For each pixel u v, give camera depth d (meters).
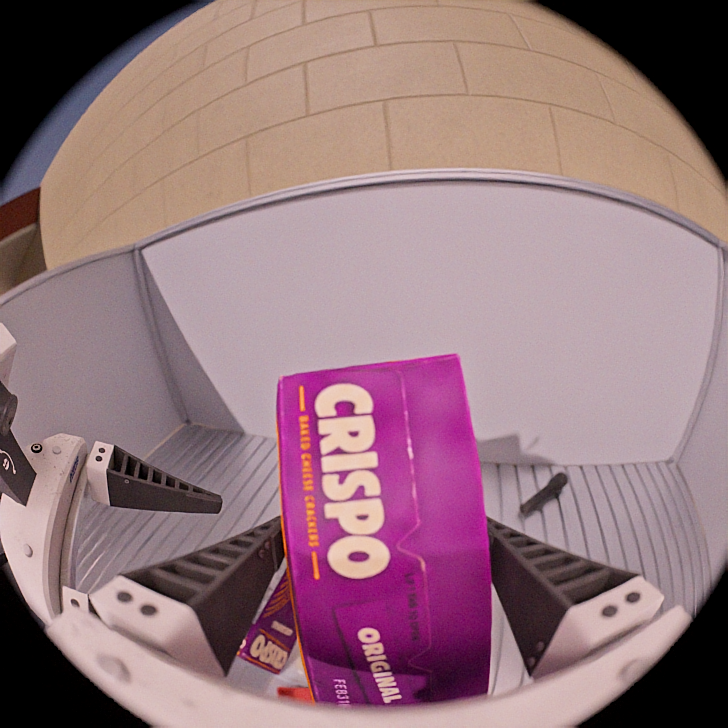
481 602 0.069
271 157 0.650
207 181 0.725
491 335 0.626
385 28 0.379
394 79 0.475
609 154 0.395
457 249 0.566
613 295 0.494
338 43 0.433
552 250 0.504
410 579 0.073
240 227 0.666
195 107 0.599
